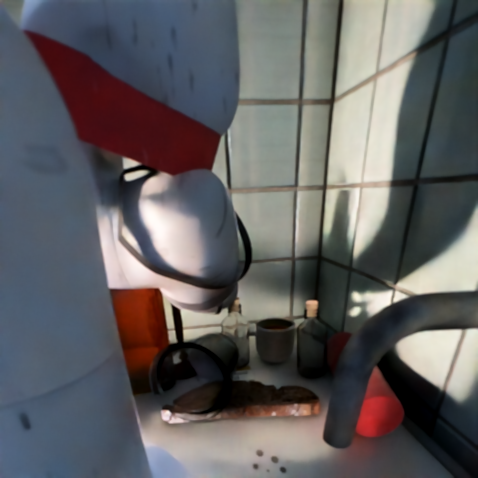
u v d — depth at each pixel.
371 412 0.313
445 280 0.299
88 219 0.102
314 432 0.343
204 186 0.199
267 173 0.479
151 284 0.237
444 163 0.283
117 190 0.207
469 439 0.295
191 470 0.303
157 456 0.213
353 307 0.469
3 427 0.098
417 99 0.304
